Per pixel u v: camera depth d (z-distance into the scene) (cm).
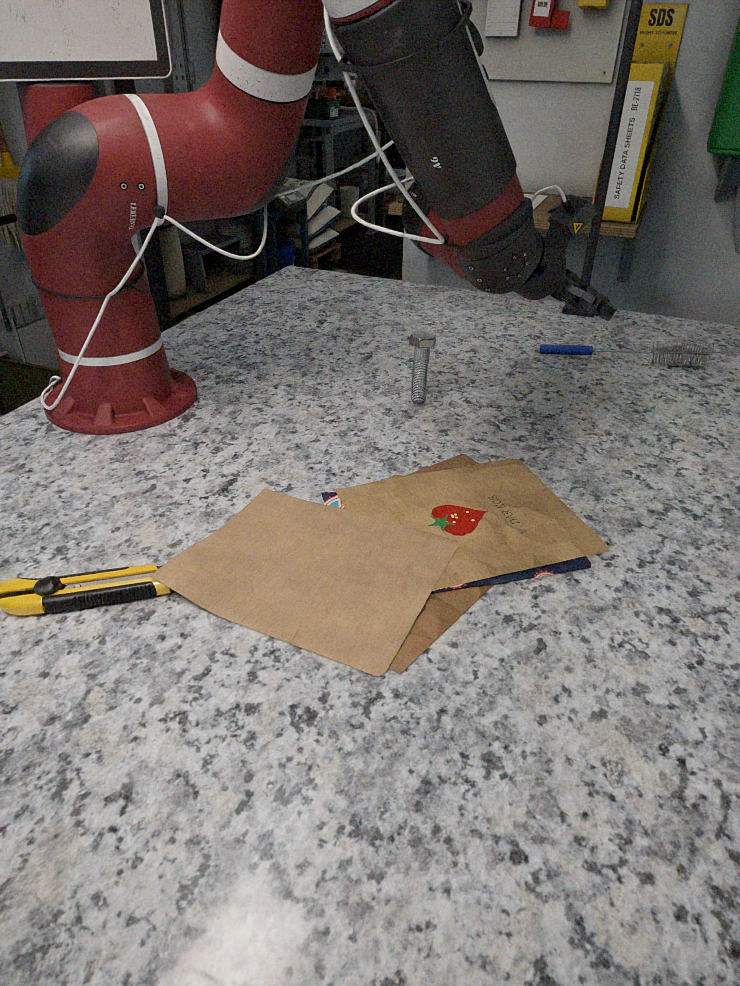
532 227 66.8
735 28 146.2
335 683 55.7
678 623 61.8
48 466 83.1
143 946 39.5
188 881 42.5
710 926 40.7
